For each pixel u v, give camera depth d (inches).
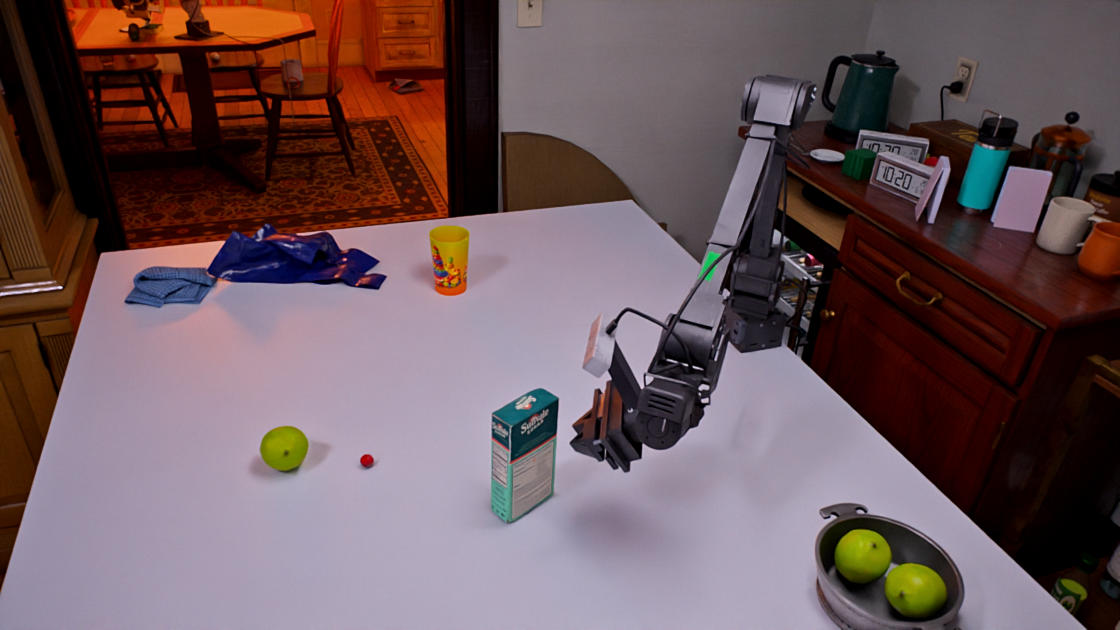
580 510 44.42
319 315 60.80
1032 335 58.86
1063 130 69.16
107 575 39.14
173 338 57.20
